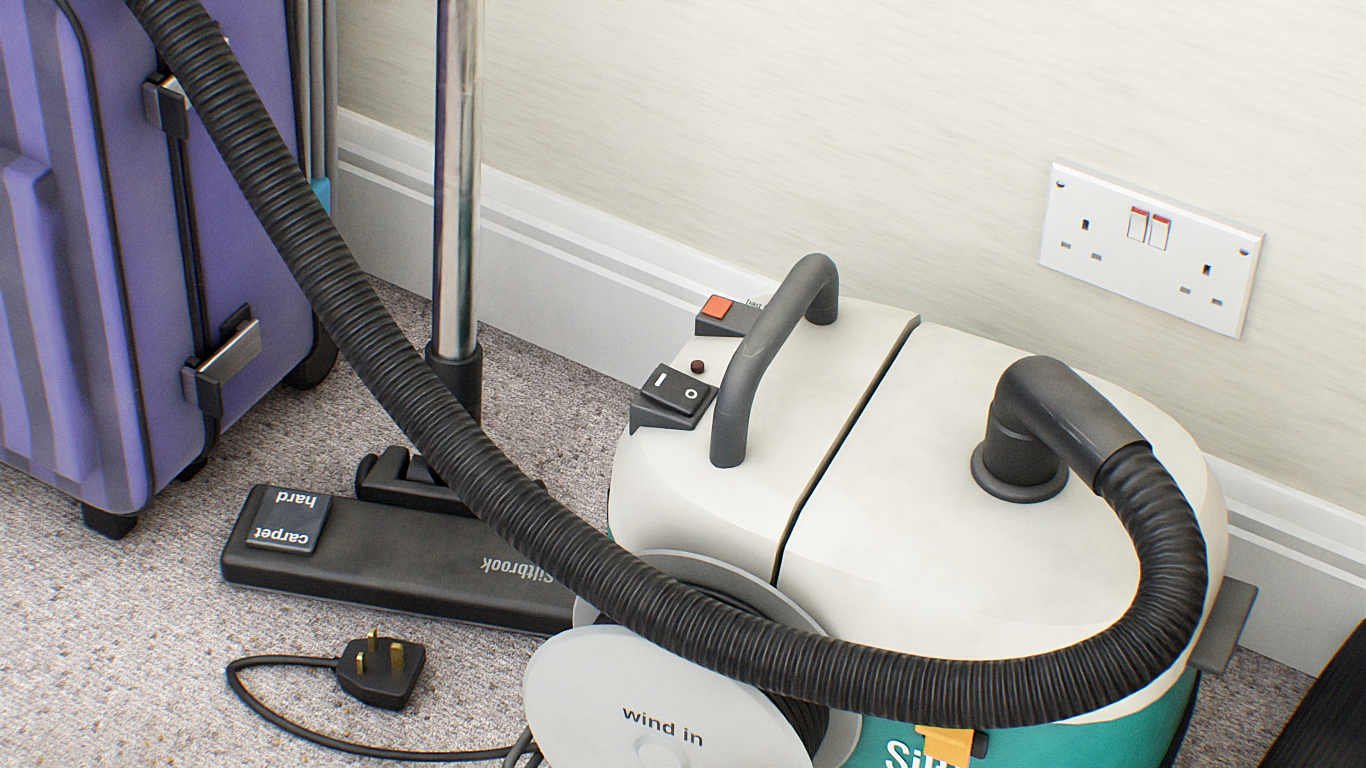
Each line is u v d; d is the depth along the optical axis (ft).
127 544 6.289
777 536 5.110
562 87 6.344
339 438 6.582
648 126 6.267
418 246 6.884
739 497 5.161
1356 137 5.239
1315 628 5.989
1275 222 5.464
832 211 6.111
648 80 6.179
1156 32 5.346
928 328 5.575
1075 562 5.055
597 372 6.791
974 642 5.018
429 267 6.911
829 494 5.175
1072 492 5.198
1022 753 5.158
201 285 5.895
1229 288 5.586
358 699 5.929
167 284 5.794
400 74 6.623
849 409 5.335
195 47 5.083
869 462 5.245
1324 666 6.043
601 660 5.061
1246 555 5.970
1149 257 5.651
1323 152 5.301
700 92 6.113
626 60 6.179
